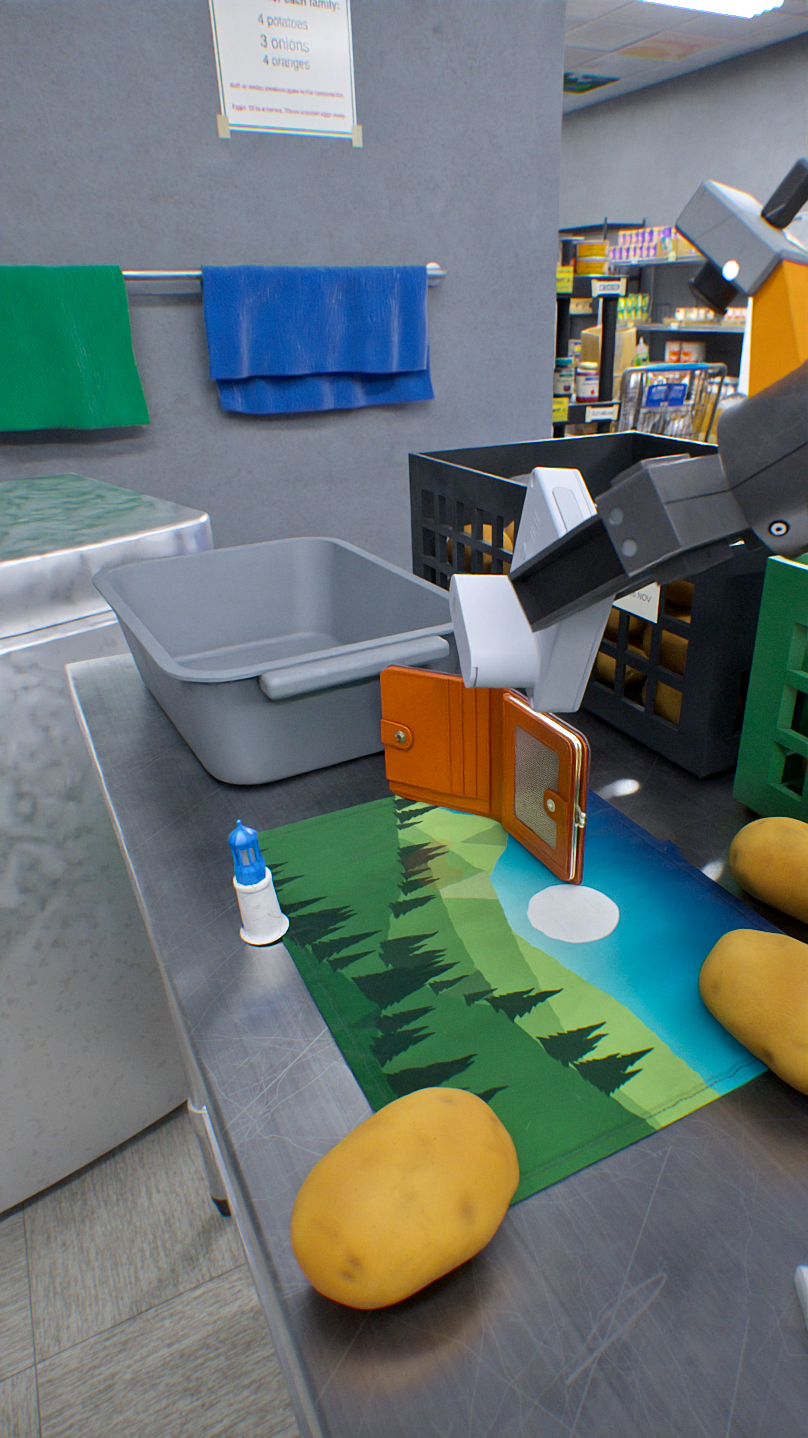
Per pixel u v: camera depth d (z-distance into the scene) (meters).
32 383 1.737
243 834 0.491
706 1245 0.346
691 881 0.564
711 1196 0.365
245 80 1.780
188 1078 1.165
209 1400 1.083
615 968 0.492
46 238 1.730
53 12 1.605
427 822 0.635
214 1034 0.453
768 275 0.264
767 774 0.607
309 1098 0.415
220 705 0.633
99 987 1.254
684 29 5.911
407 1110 0.341
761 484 0.271
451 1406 0.297
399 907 0.546
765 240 0.259
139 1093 1.369
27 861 1.116
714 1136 0.392
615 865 0.582
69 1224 1.296
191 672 0.615
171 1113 1.473
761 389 0.278
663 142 7.360
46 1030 1.216
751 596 0.622
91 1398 1.088
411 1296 0.331
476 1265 0.341
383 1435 0.290
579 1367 0.307
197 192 1.819
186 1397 1.086
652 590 0.672
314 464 2.162
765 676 0.589
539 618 0.344
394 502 2.302
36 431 1.853
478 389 2.288
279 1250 0.348
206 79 1.751
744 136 6.636
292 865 0.589
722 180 6.907
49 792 1.108
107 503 1.305
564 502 0.365
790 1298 0.327
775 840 0.516
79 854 1.165
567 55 6.452
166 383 1.934
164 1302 1.191
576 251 2.863
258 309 1.884
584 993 0.474
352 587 0.919
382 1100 0.413
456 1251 0.315
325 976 0.490
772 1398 0.298
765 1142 0.388
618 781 0.685
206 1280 1.217
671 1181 0.372
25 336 1.700
